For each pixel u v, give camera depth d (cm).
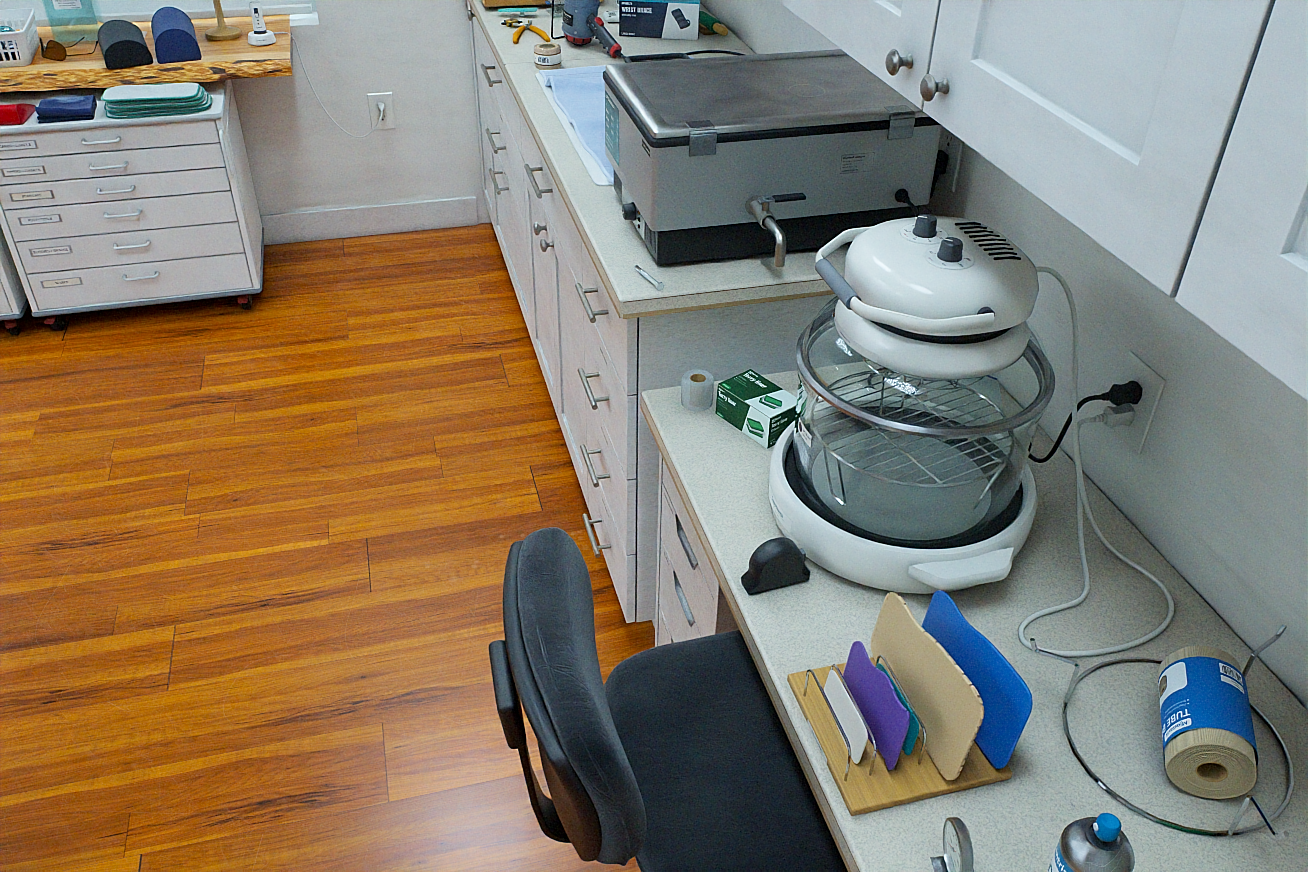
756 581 144.7
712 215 178.1
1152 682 134.8
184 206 324.0
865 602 145.2
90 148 307.7
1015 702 118.4
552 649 114.2
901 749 124.4
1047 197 103.4
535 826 200.0
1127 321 155.1
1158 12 86.9
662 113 175.1
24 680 225.5
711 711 142.0
